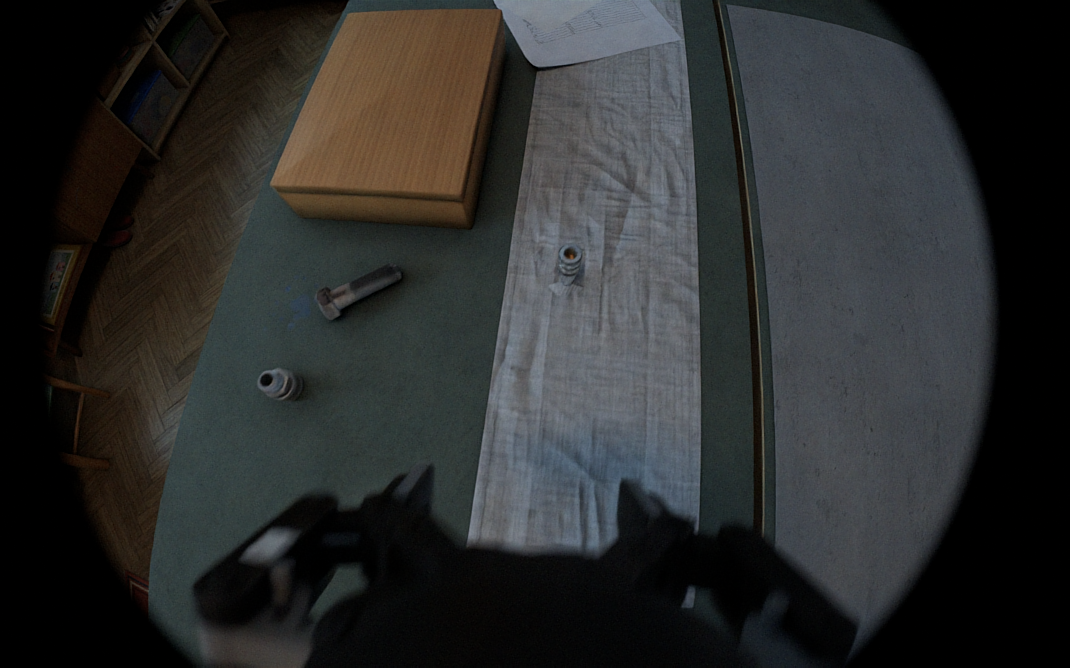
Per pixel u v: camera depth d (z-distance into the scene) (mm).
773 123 545
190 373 1280
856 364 430
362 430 442
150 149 1551
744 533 117
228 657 68
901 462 392
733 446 415
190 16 1667
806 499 390
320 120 496
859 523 377
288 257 519
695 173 526
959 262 462
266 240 530
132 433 1221
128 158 1393
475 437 433
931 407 407
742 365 441
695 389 435
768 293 464
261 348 480
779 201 503
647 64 593
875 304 451
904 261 467
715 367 443
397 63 522
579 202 519
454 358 463
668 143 542
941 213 487
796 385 428
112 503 1144
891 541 366
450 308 483
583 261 492
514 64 608
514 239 507
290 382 440
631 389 439
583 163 538
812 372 431
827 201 500
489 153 554
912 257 468
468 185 472
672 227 500
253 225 540
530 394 443
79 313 1390
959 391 409
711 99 567
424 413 444
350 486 423
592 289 479
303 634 73
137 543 1100
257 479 429
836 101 556
